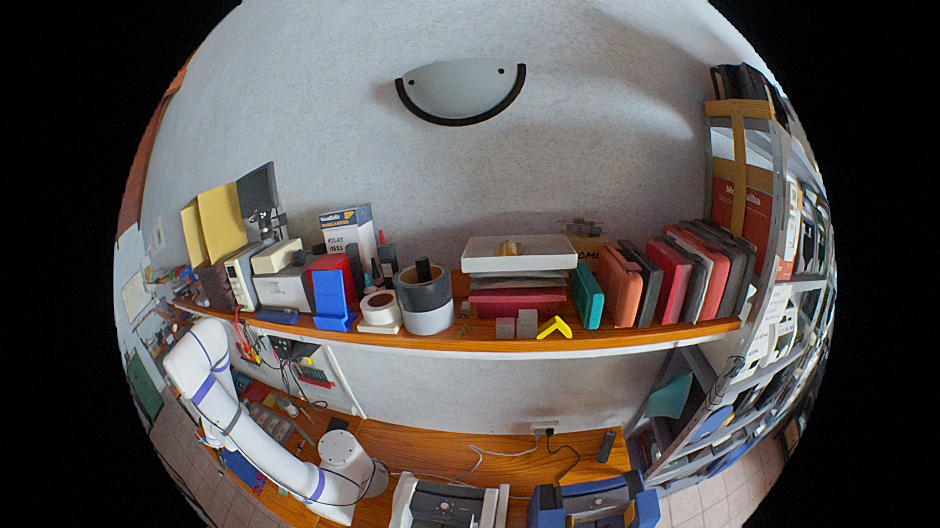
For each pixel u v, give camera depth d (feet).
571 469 2.648
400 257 2.396
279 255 1.776
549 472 2.674
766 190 0.816
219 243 1.747
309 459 2.720
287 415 3.425
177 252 3.065
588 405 2.914
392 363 2.930
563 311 1.655
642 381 2.668
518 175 1.966
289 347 2.103
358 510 2.125
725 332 1.272
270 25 1.127
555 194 1.992
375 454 3.024
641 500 1.251
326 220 1.843
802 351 1.046
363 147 1.974
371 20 1.353
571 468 2.646
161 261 3.538
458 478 2.727
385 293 1.741
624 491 1.479
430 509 1.607
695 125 1.432
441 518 1.501
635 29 1.115
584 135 1.740
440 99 1.581
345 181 2.125
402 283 1.460
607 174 1.848
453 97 1.559
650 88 1.403
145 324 3.913
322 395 3.604
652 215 1.919
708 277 1.154
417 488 1.821
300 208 2.284
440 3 1.271
